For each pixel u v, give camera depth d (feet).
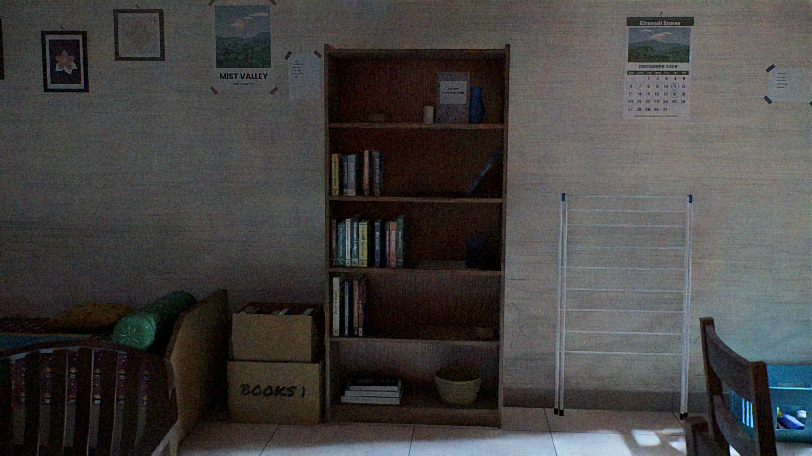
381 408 11.902
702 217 12.204
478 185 12.325
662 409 12.558
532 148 12.263
